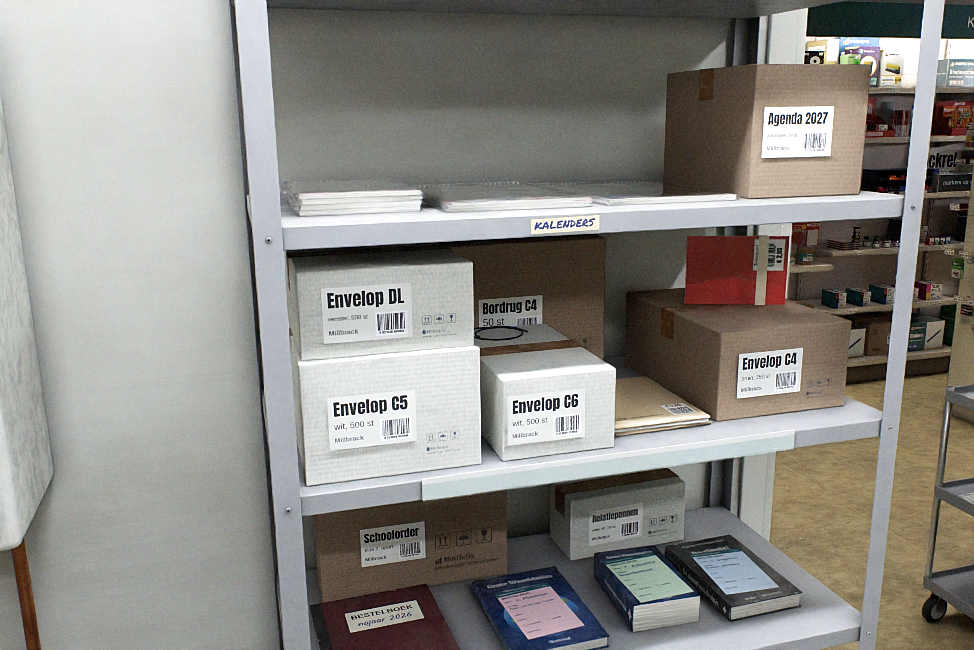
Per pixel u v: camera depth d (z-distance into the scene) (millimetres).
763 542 1783
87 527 1575
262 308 1068
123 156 1454
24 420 1349
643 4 1459
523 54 1613
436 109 1589
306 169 1545
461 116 1605
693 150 1476
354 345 1155
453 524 1616
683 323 1473
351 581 1586
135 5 1409
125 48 1418
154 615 1648
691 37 1702
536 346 1389
